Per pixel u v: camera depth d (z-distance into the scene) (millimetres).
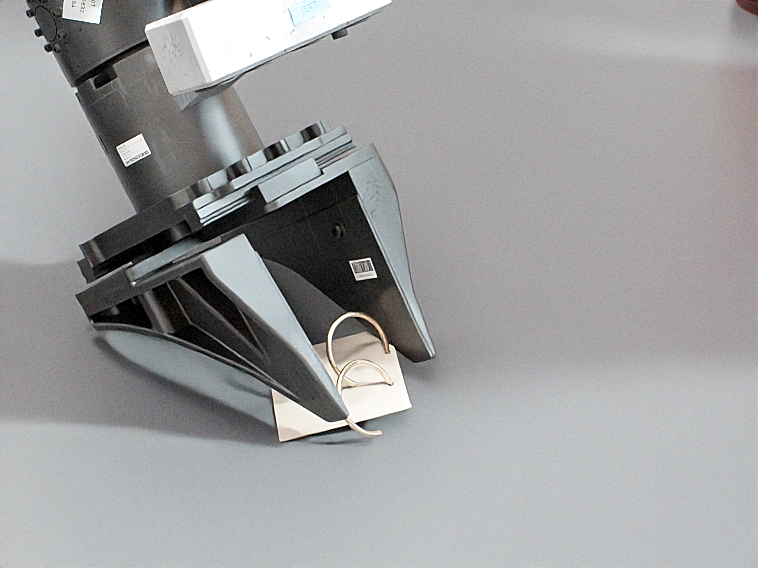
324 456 530
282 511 506
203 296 523
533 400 556
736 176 692
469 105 749
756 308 605
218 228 550
